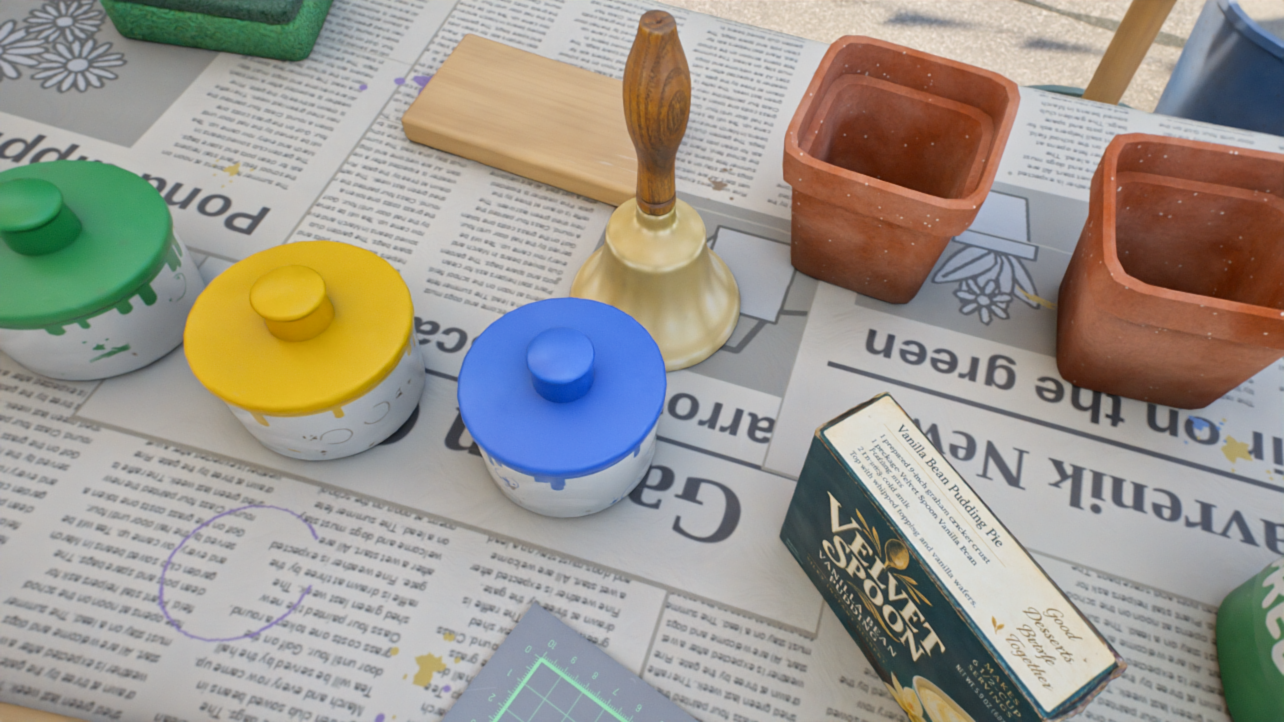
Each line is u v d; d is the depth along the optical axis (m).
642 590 0.387
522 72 0.528
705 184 0.512
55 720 0.339
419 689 0.362
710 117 0.540
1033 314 0.475
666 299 0.426
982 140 0.445
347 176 0.499
